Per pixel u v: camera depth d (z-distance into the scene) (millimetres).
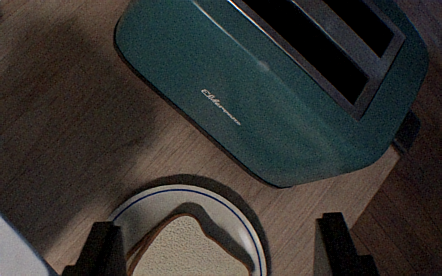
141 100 627
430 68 1742
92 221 603
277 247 635
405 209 1655
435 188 1688
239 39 451
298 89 455
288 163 544
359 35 519
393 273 1622
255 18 455
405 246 1640
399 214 1648
